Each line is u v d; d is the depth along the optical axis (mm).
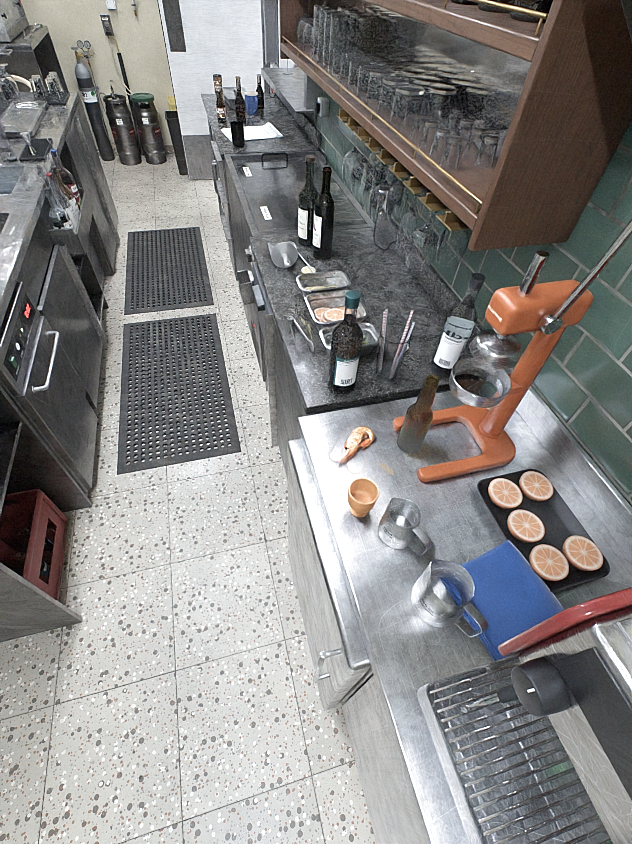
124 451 2030
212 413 2212
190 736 1340
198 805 1236
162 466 1996
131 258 3183
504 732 558
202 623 1557
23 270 1570
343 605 818
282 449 1836
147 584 1640
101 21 3777
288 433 1541
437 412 1057
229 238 2618
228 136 2418
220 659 1484
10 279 1410
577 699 356
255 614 1586
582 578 806
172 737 1336
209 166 4157
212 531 1795
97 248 2868
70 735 1328
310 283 1396
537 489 906
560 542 863
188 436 2106
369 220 1805
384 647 724
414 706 671
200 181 4217
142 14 3810
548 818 539
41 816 1207
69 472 1677
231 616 1577
